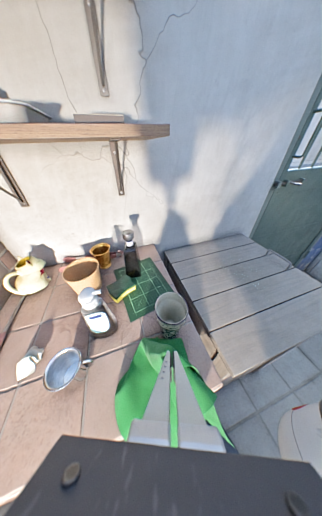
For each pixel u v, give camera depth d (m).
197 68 0.410
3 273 0.487
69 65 0.338
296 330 0.430
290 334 0.421
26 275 0.463
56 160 0.428
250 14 0.382
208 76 0.427
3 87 0.327
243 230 0.899
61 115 0.379
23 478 0.217
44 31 0.303
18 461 0.229
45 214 0.501
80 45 0.327
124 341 0.365
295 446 0.159
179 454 0.057
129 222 0.620
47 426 0.257
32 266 0.464
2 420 0.264
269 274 0.613
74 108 0.379
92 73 0.355
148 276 0.539
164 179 0.561
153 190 0.573
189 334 0.374
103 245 0.578
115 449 0.059
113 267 0.590
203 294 0.542
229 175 0.642
